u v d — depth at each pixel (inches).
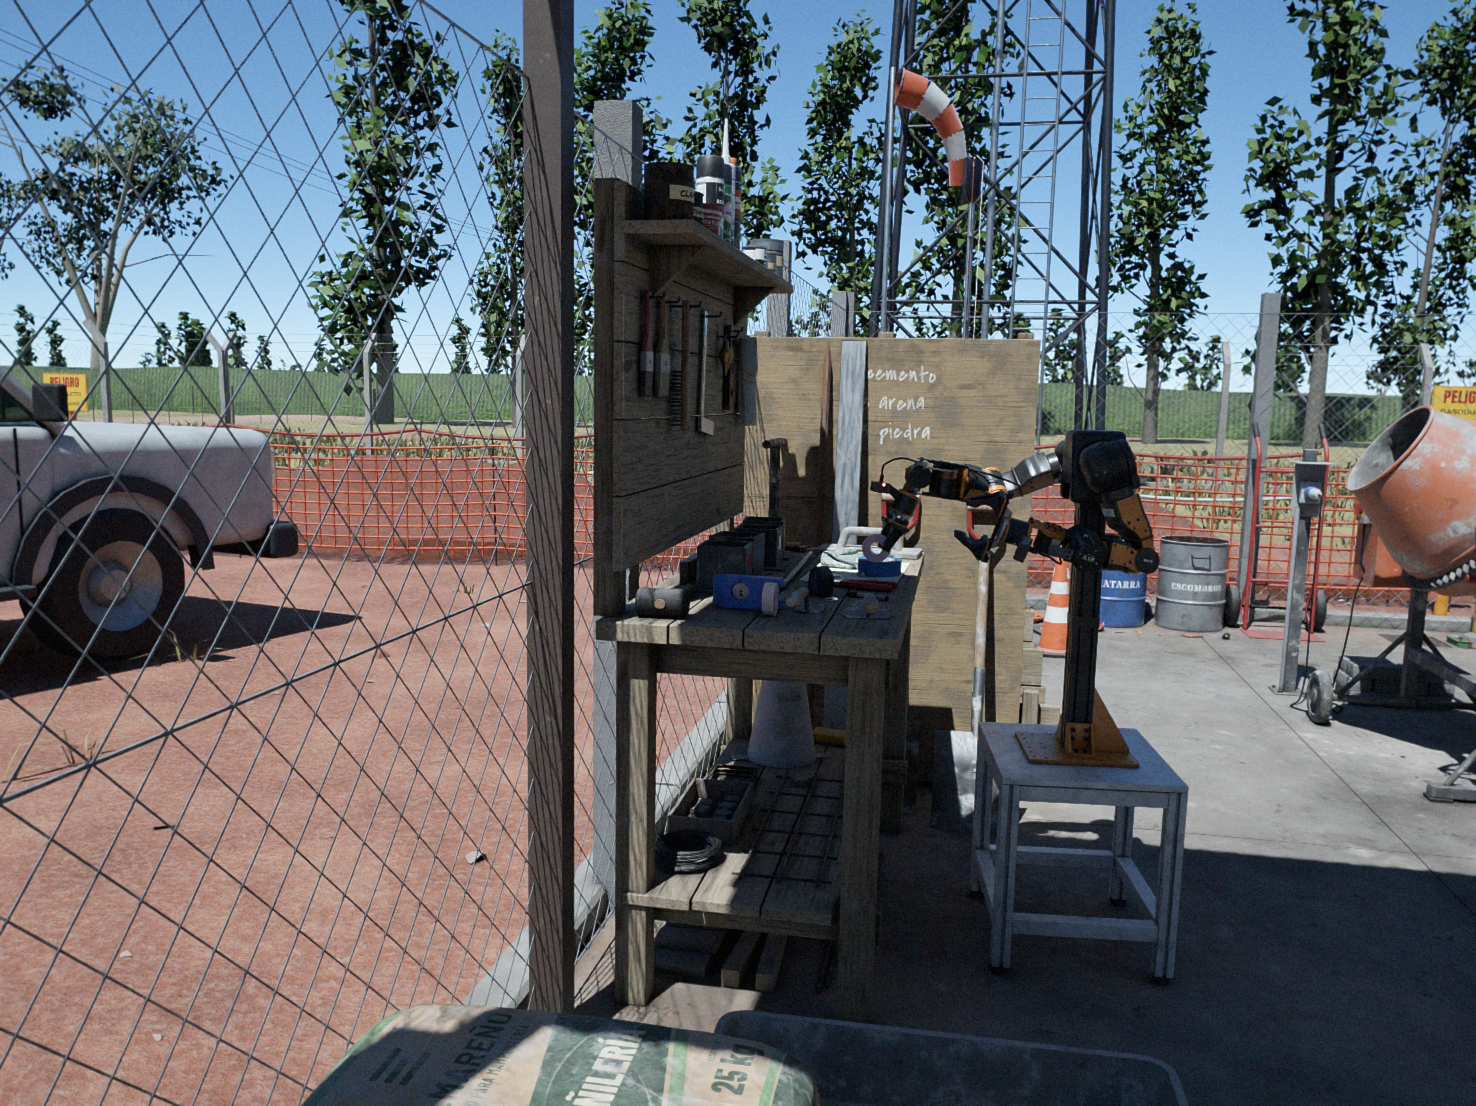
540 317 80.79
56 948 40.60
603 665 101.92
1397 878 125.36
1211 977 102.80
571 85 80.25
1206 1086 86.31
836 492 144.25
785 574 115.49
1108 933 100.92
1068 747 104.86
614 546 89.54
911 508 107.26
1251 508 269.18
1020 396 141.38
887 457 145.72
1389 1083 87.18
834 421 146.44
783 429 147.91
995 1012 96.16
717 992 98.47
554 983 87.94
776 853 102.81
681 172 85.80
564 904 87.36
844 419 144.07
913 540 146.51
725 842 104.60
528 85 78.66
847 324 282.16
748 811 112.43
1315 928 112.90
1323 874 126.03
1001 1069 81.53
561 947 87.38
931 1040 82.53
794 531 149.48
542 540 83.09
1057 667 222.10
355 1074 48.37
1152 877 124.29
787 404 147.36
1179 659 231.29
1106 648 240.28
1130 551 96.35
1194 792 151.90
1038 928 101.43
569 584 84.93
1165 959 101.00
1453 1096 85.69
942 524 145.49
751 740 129.63
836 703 144.19
